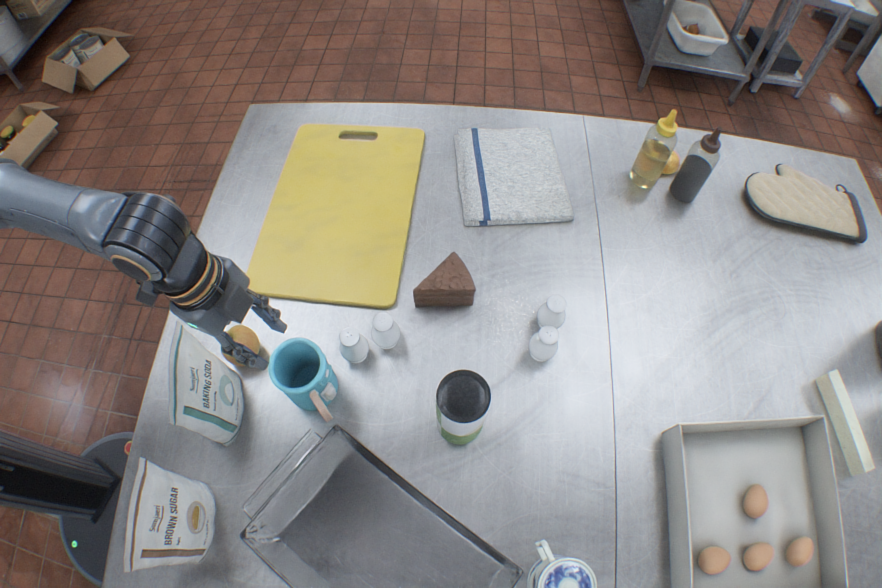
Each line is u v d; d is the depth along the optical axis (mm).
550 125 1088
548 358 792
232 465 745
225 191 1019
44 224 389
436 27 2783
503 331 849
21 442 998
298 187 999
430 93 2474
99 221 388
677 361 811
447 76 2542
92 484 1218
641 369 807
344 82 2543
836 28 2012
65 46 2728
